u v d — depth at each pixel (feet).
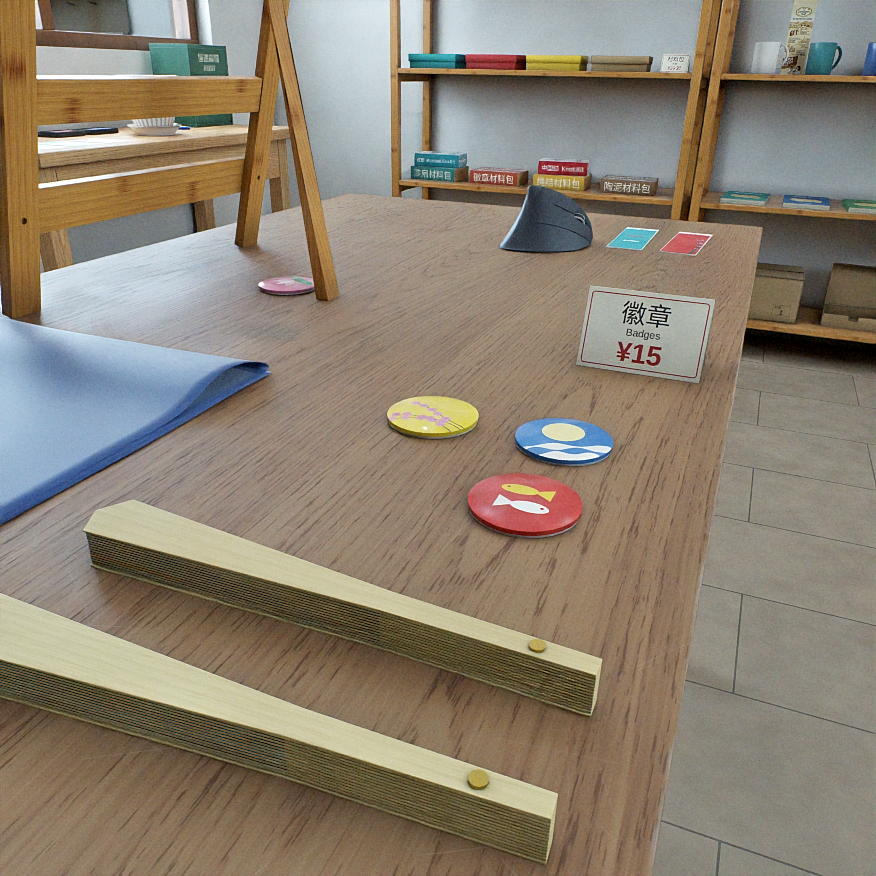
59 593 1.033
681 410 1.637
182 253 2.931
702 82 8.627
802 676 4.366
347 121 11.148
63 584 1.051
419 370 1.828
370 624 0.935
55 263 6.687
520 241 3.072
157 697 0.782
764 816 3.534
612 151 9.910
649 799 0.755
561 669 0.842
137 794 0.750
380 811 0.738
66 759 0.787
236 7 10.361
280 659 0.925
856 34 8.442
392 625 0.920
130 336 2.021
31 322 2.115
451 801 0.700
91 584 1.053
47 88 1.936
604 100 9.702
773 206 8.556
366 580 1.072
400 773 0.705
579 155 10.089
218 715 0.762
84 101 2.056
